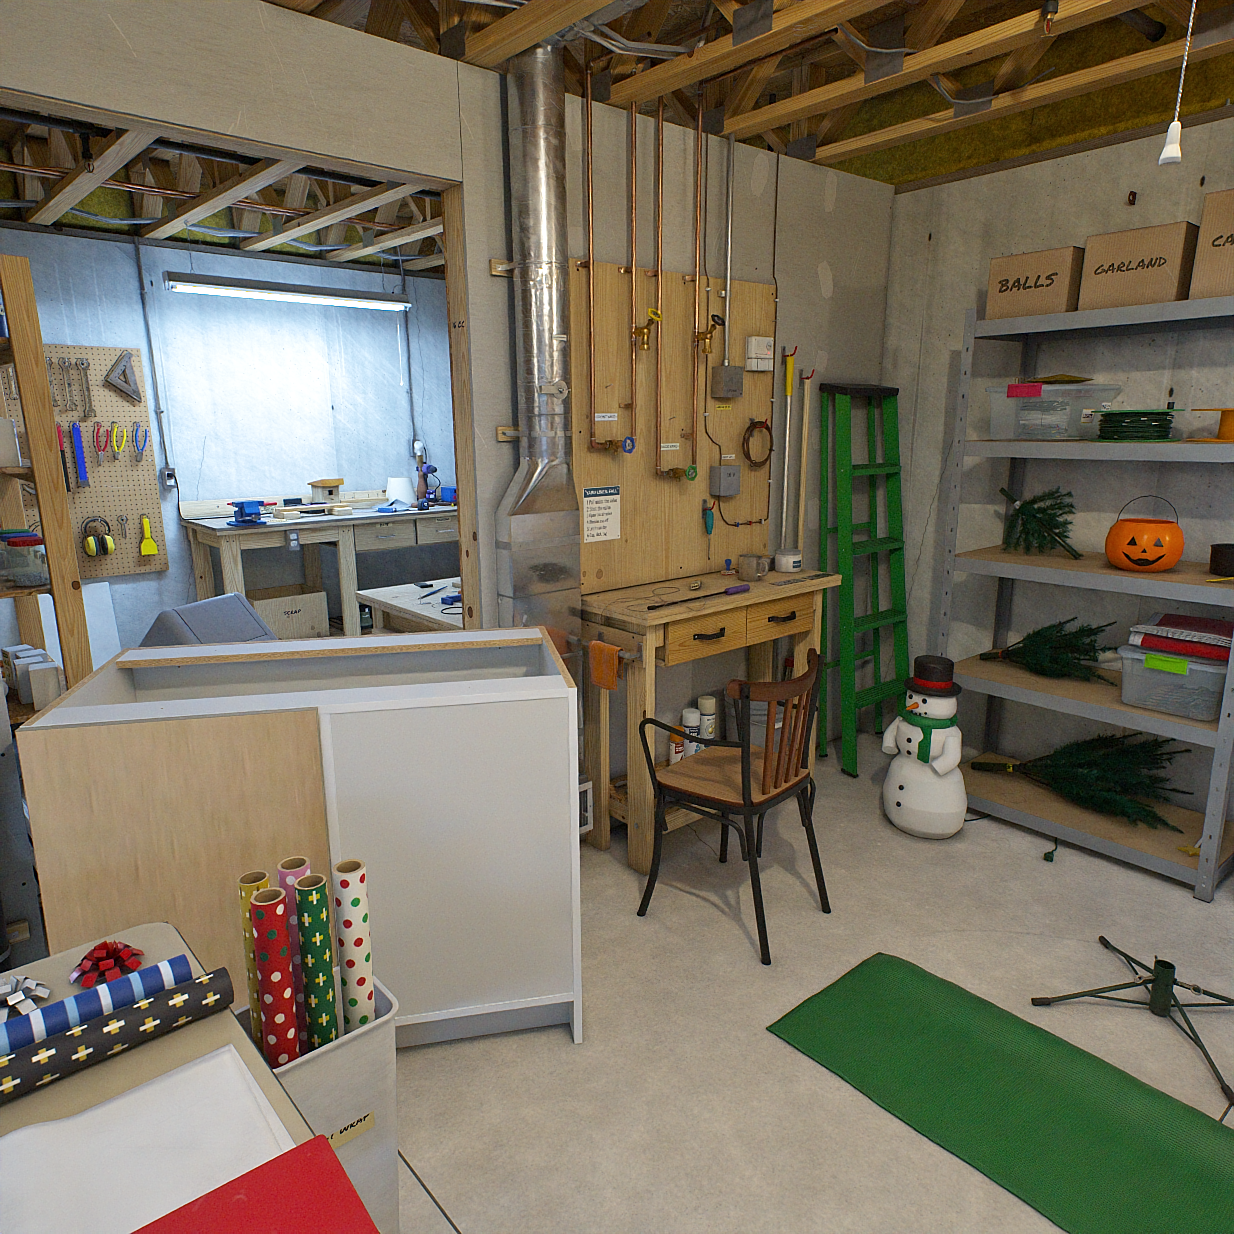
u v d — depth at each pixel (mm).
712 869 2874
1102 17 2127
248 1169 901
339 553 4953
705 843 3047
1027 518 3074
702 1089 1951
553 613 2690
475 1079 1985
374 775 1855
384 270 5458
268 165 3302
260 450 5138
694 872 2856
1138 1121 1859
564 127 2364
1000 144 3314
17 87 1738
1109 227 3037
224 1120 962
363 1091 1408
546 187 2343
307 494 5338
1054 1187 1711
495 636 2344
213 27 1933
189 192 3885
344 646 2254
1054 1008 2217
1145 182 2943
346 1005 1408
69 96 1791
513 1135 1834
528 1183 1723
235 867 1813
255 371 5051
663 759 3254
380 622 3328
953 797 3011
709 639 2765
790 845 3031
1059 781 3125
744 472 3258
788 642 3637
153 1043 1082
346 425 5446
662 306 2863
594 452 2779
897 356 3684
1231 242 2456
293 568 5377
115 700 2124
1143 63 2432
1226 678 2562
